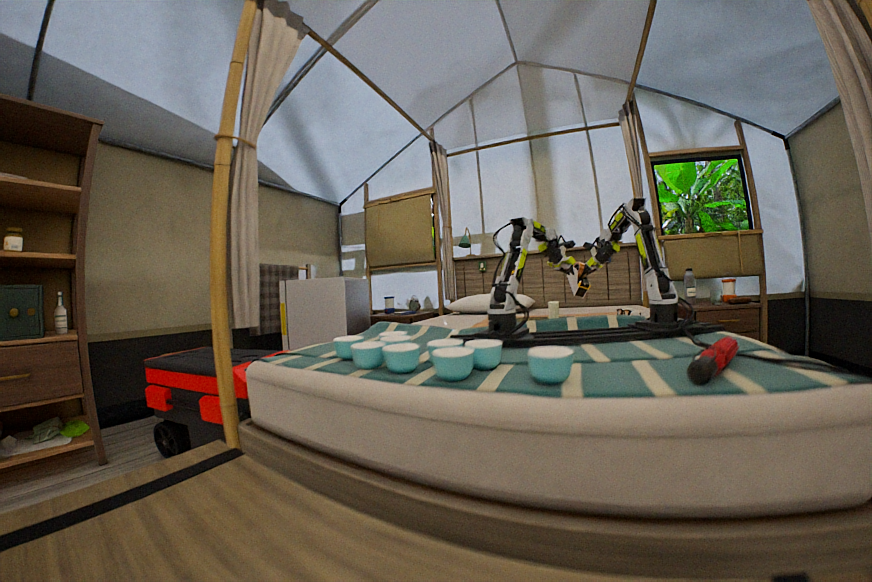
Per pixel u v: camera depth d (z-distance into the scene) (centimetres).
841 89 24.5
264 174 237.0
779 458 26.3
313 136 226.1
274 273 223.8
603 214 213.6
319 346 103.4
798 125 125.6
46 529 18.2
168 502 30.8
